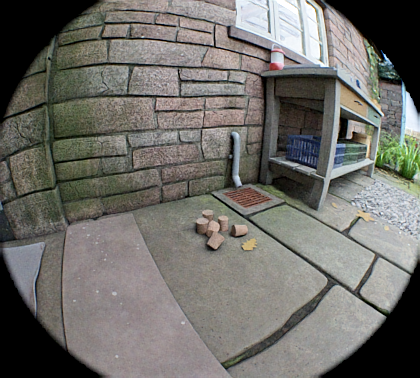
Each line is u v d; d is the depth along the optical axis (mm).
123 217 878
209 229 769
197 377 262
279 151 1437
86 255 600
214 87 979
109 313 399
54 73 535
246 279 575
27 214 598
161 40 740
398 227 776
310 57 1387
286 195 1196
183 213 957
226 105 1064
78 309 378
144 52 720
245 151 1267
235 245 740
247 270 613
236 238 782
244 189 1256
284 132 1397
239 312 456
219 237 699
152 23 668
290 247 726
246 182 1356
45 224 667
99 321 364
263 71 1063
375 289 431
